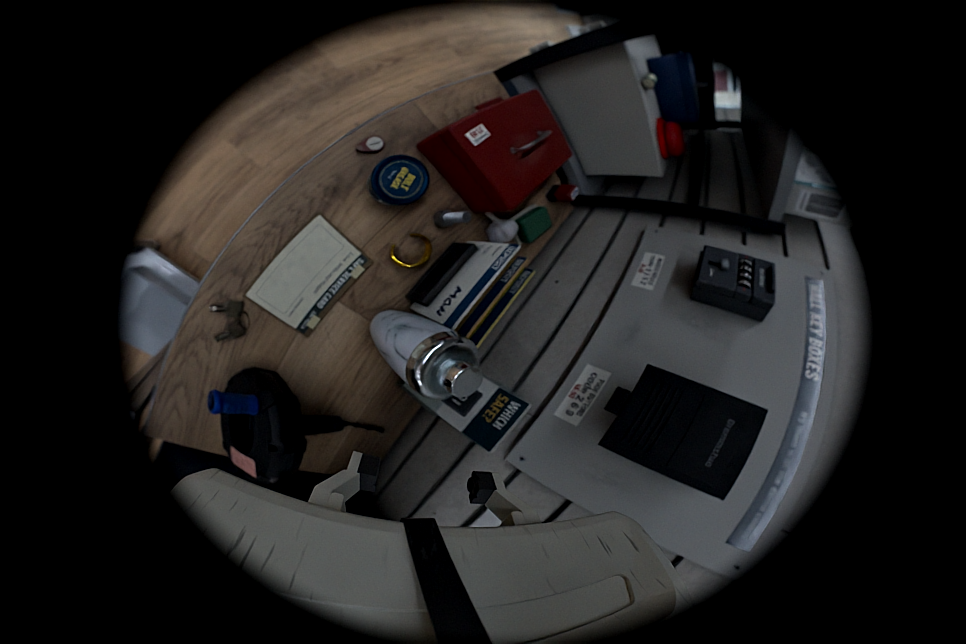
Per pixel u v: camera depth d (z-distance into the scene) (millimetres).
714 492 134
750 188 365
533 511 94
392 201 277
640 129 314
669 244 405
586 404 341
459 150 263
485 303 354
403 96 759
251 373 194
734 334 269
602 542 69
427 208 351
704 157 500
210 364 188
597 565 56
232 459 161
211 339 185
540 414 367
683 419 193
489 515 310
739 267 257
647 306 372
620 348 361
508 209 354
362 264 315
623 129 336
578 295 488
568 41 172
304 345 292
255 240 197
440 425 461
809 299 203
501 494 104
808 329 192
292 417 196
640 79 216
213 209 481
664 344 327
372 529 56
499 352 491
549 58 218
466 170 302
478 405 373
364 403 394
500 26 716
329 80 498
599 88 265
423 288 369
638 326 364
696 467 158
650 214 491
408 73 684
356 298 330
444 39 632
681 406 201
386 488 426
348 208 268
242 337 219
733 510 149
